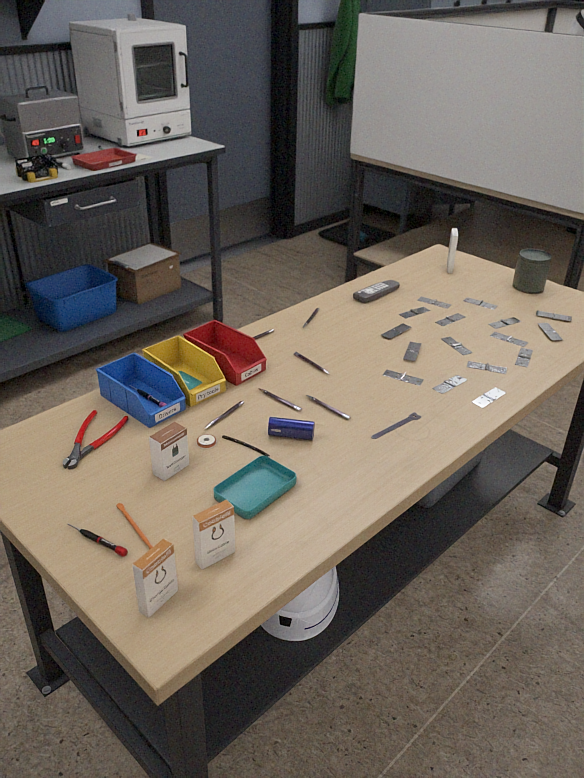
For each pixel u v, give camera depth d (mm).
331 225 4899
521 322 2032
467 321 2030
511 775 1678
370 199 4803
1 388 3057
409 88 3203
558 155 2831
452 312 2077
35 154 2803
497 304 2130
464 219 4359
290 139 4303
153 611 1127
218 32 3802
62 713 1788
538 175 2922
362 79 3367
